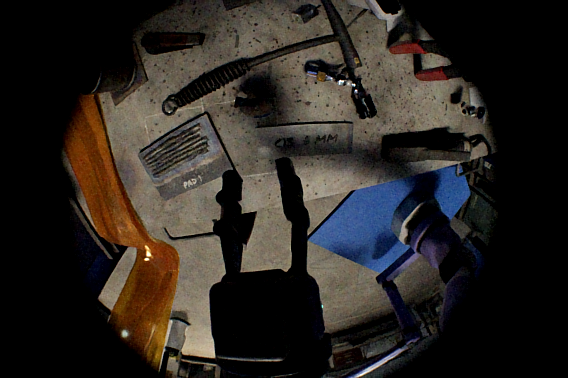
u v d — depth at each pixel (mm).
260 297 71
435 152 256
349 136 286
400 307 331
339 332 2935
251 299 71
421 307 3089
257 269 1754
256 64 222
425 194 387
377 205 413
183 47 203
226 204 141
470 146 267
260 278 99
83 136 244
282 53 216
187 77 232
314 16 188
